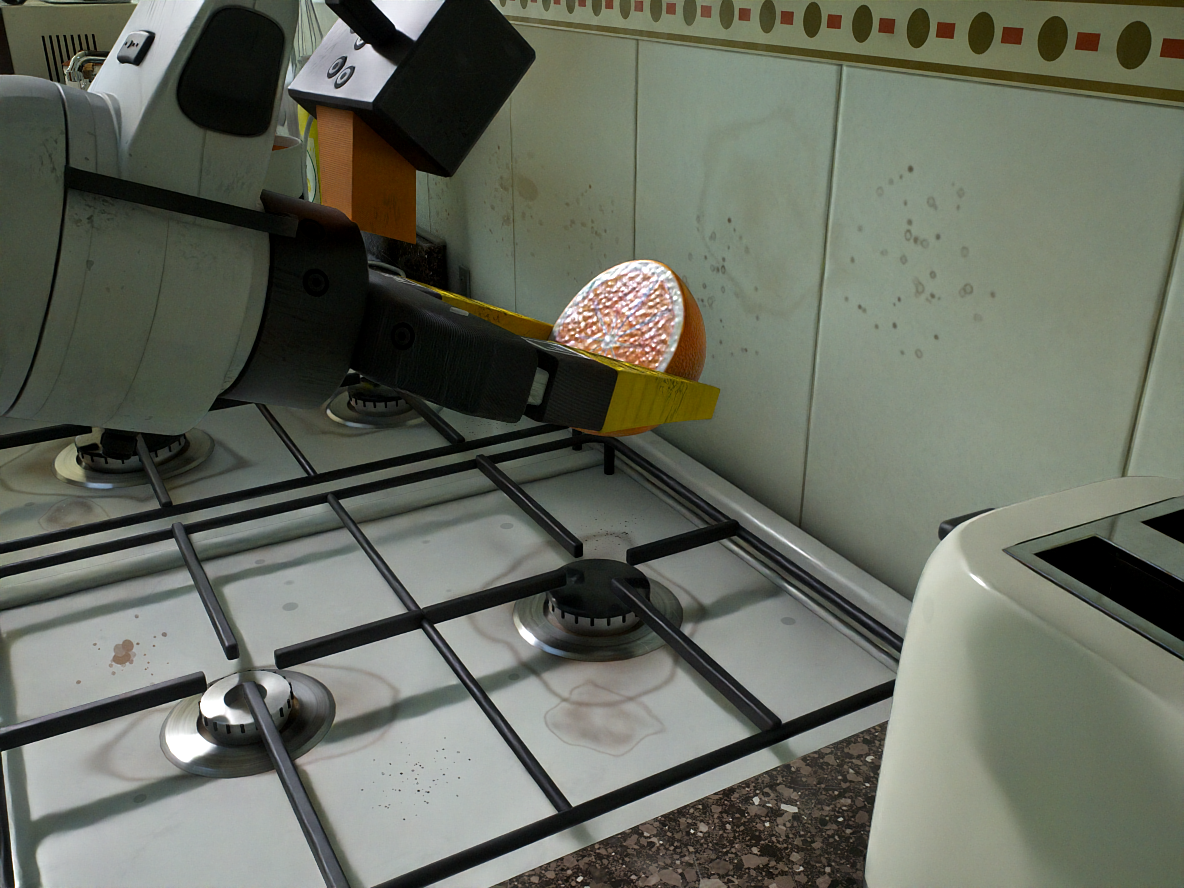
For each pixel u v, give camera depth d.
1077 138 0.564
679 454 0.941
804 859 0.516
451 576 0.834
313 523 0.896
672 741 0.661
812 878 0.505
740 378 0.870
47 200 0.250
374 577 0.833
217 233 0.274
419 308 0.306
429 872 0.518
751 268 0.829
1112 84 0.540
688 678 0.718
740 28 0.781
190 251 0.270
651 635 0.757
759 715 0.619
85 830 0.593
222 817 0.602
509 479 0.891
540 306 1.165
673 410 0.367
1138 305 0.553
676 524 0.910
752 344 0.847
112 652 0.743
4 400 0.268
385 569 0.771
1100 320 0.574
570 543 0.798
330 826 0.596
